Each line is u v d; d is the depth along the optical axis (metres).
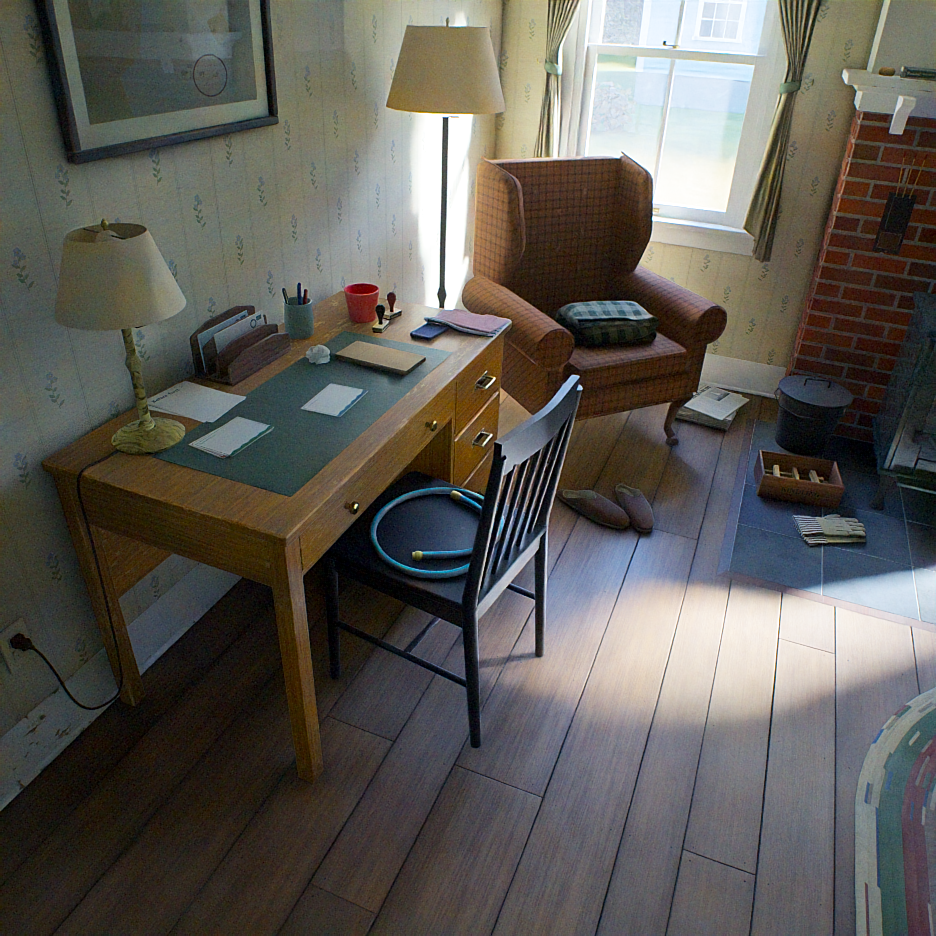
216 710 1.945
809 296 3.207
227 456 1.589
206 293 1.963
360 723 1.930
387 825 1.689
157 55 1.609
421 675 2.076
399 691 2.025
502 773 1.818
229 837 1.647
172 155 1.738
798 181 3.192
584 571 2.487
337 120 2.331
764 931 1.508
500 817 1.716
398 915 1.517
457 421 2.125
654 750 1.888
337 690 2.019
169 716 1.921
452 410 2.066
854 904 1.558
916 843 1.674
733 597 2.398
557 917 1.525
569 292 3.312
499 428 3.301
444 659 2.138
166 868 1.579
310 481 1.521
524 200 3.030
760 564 2.538
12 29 1.306
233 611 2.264
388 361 2.000
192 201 1.835
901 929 1.505
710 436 3.309
